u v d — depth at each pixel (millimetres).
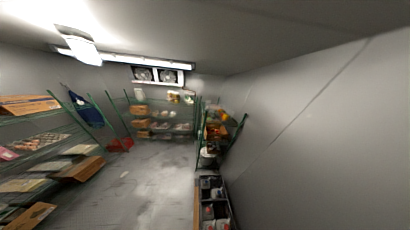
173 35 404
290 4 209
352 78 319
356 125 304
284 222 500
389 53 260
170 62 848
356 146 300
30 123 1002
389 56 260
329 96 370
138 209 1140
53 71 1131
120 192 1289
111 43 585
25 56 941
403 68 241
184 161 1901
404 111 236
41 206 888
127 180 1447
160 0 233
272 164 602
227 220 953
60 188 1267
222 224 875
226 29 324
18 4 303
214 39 403
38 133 1059
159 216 1099
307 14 231
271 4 214
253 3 216
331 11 216
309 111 431
